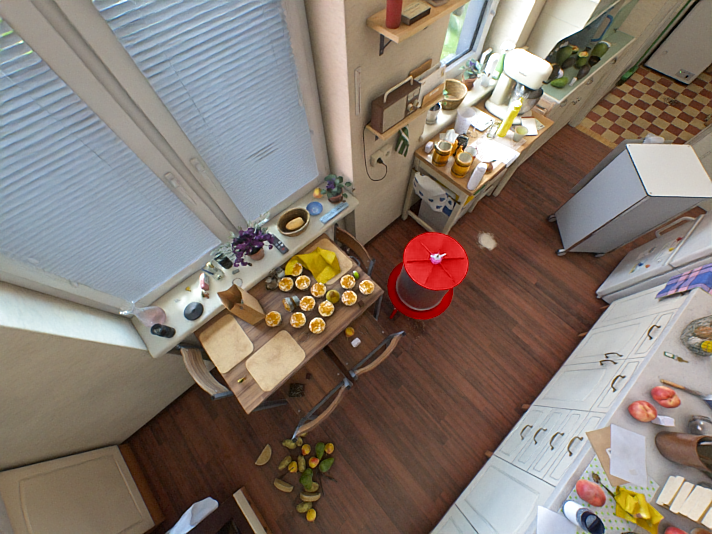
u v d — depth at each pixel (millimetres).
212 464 1950
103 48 744
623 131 3101
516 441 1715
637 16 2303
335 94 1241
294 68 1136
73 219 964
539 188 2821
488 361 2178
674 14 2644
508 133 1983
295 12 1003
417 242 1657
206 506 1536
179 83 900
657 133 3078
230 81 995
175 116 956
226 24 880
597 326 2064
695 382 1306
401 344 2244
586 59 2120
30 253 941
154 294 1481
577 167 2916
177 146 1044
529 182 2853
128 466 1881
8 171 768
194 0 790
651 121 3152
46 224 914
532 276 2449
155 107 913
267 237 1558
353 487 1880
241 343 1529
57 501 1389
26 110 715
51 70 704
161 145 1026
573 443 1337
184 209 1222
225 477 1918
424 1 1019
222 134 1114
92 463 1667
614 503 1134
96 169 900
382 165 1775
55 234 948
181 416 2073
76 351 1126
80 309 1222
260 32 962
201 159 1143
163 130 975
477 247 2573
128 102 876
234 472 1929
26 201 846
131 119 892
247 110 1110
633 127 3122
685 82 3338
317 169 1656
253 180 1379
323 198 1802
